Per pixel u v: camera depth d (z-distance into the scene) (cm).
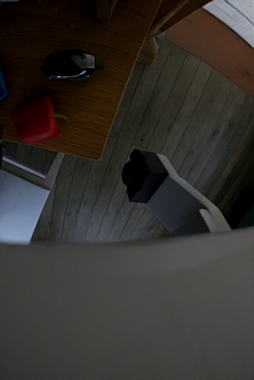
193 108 107.5
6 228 46.3
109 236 164.6
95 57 24.0
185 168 134.4
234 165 140.5
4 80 22.7
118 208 146.6
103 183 130.7
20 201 42.0
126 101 99.9
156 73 91.9
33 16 17.5
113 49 23.6
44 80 24.7
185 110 107.8
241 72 93.5
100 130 31.7
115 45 23.3
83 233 157.3
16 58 21.2
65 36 21.0
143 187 6.7
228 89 101.2
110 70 25.7
